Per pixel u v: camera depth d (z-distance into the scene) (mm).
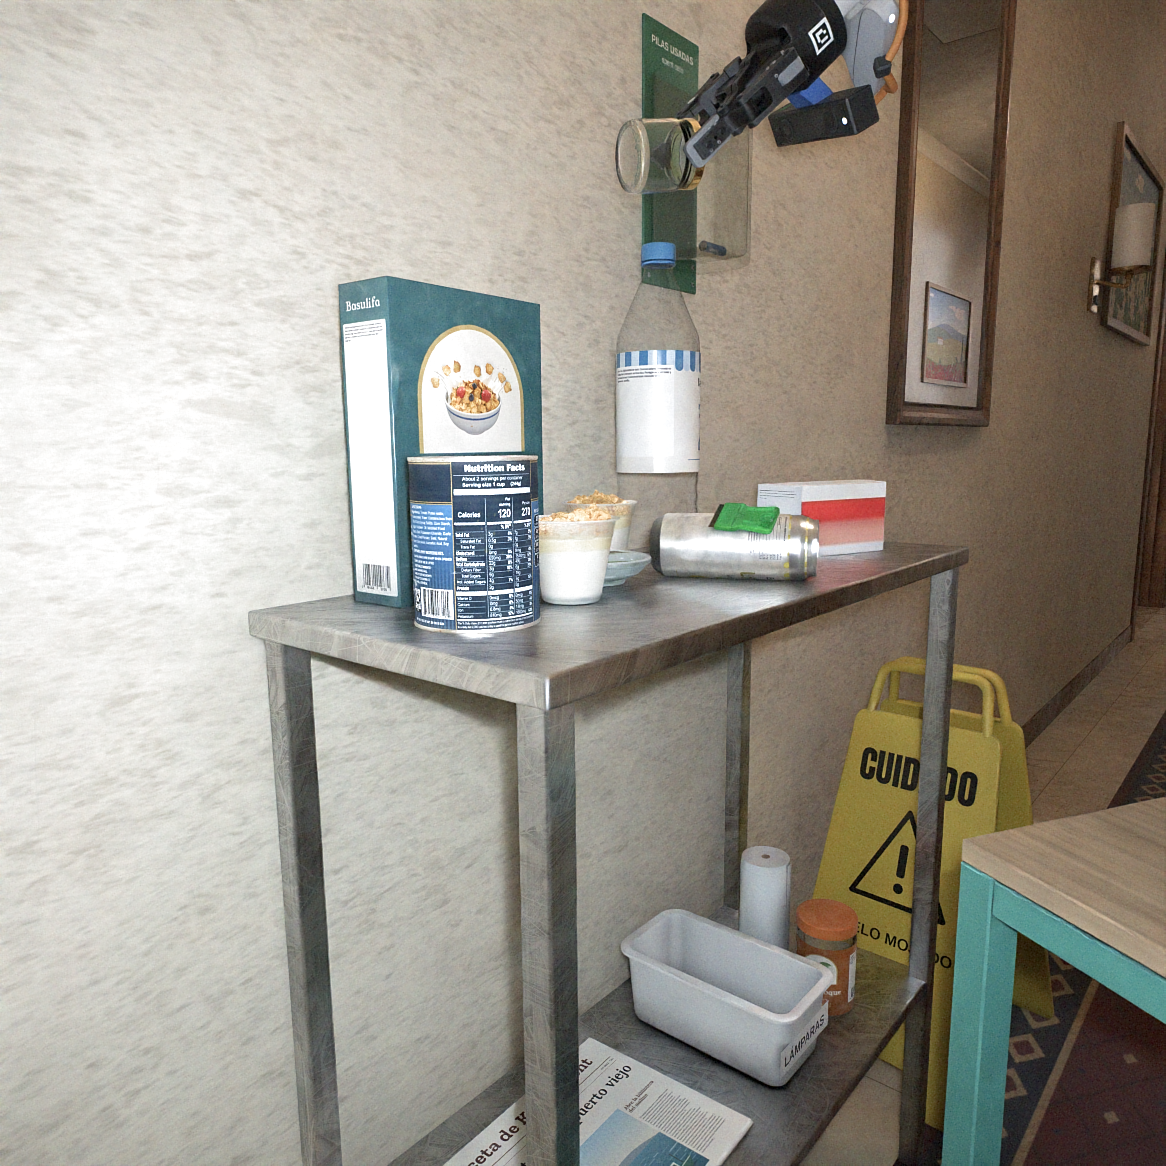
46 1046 581
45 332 539
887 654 1690
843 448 1444
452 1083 881
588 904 1028
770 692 1330
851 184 1371
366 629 583
